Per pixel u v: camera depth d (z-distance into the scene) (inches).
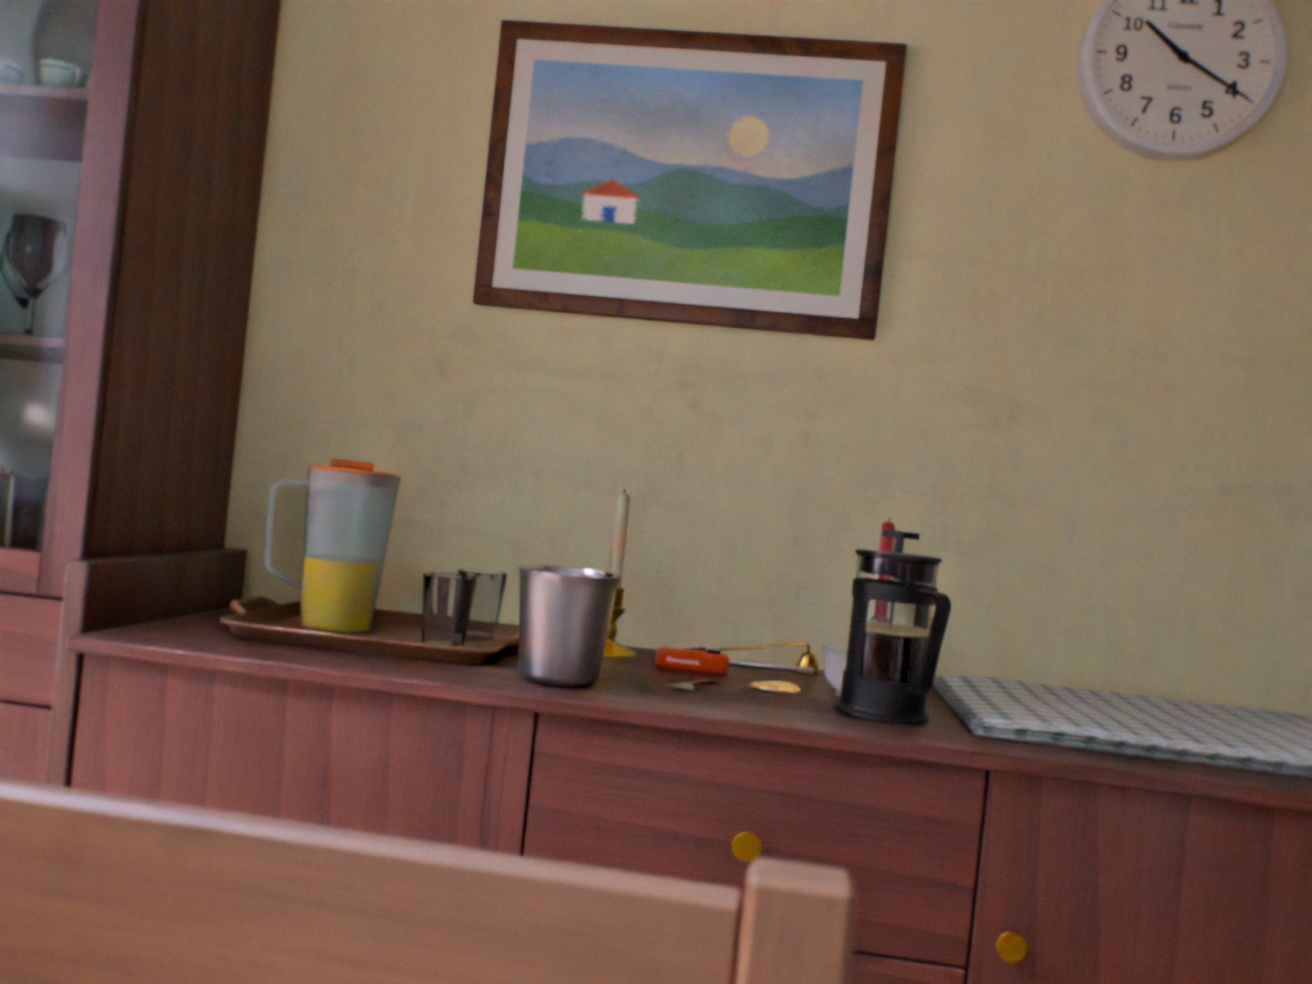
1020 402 63.82
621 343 66.38
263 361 68.83
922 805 46.58
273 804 49.69
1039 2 63.85
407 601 67.72
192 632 54.55
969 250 64.19
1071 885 45.90
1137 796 45.63
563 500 66.70
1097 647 63.26
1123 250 63.25
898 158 64.66
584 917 14.05
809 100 64.47
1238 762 48.02
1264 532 62.31
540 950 14.05
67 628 52.47
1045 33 63.80
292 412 68.60
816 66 64.42
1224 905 45.23
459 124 67.56
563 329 66.77
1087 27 62.43
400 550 67.79
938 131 64.42
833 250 64.35
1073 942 45.87
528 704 47.65
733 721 46.77
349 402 68.21
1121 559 63.15
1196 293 62.80
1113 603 63.18
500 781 48.57
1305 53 62.24
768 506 65.36
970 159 64.21
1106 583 63.23
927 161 64.48
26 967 14.78
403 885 14.36
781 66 64.64
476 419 67.32
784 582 65.23
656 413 66.12
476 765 48.69
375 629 60.92
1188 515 62.76
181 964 14.55
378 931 14.31
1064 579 63.48
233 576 66.55
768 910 13.50
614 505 66.36
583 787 48.16
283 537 68.61
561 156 66.10
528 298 66.19
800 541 65.14
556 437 66.77
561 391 66.76
